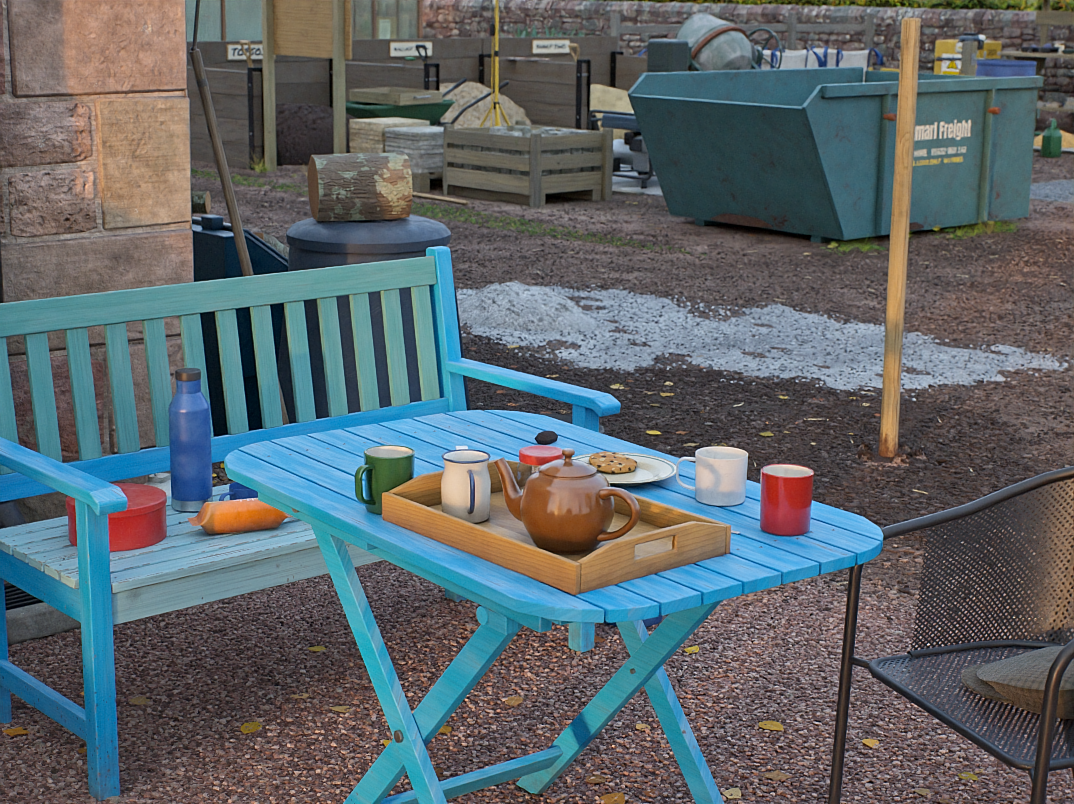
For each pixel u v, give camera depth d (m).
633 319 8.574
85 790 3.545
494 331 8.210
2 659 3.821
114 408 3.963
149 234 4.791
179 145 4.802
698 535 2.659
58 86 4.544
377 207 5.757
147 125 4.730
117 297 3.948
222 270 5.978
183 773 3.615
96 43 4.591
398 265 4.437
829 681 4.139
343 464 3.183
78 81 4.578
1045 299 9.283
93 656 3.427
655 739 3.810
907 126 5.874
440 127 14.083
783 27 21.542
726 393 7.066
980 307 9.007
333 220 5.754
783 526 2.793
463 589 2.699
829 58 20.766
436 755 3.718
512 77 18.111
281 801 3.507
